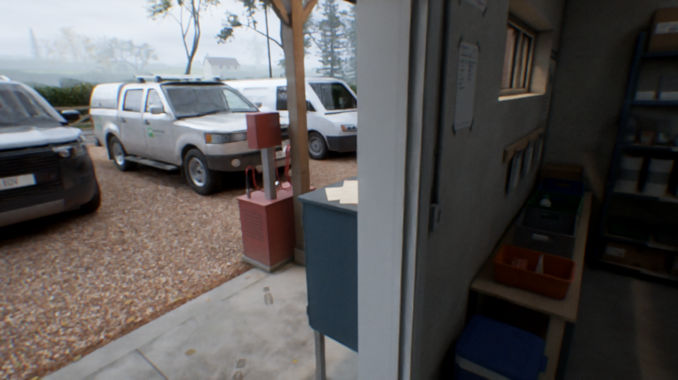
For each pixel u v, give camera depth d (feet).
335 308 5.265
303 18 9.008
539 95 8.778
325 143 25.315
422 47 3.025
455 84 3.747
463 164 4.437
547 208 7.546
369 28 3.295
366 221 3.879
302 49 8.997
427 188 3.436
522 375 4.204
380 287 3.983
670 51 8.028
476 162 4.927
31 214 12.043
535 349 4.606
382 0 3.149
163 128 18.525
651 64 9.168
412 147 3.313
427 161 3.335
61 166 12.541
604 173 10.346
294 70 8.918
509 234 7.719
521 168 8.264
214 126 16.193
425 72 3.082
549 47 9.112
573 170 9.927
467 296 5.771
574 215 7.060
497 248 7.061
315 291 5.463
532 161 9.629
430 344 4.492
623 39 9.389
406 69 3.123
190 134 16.931
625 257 9.577
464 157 4.425
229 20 97.106
